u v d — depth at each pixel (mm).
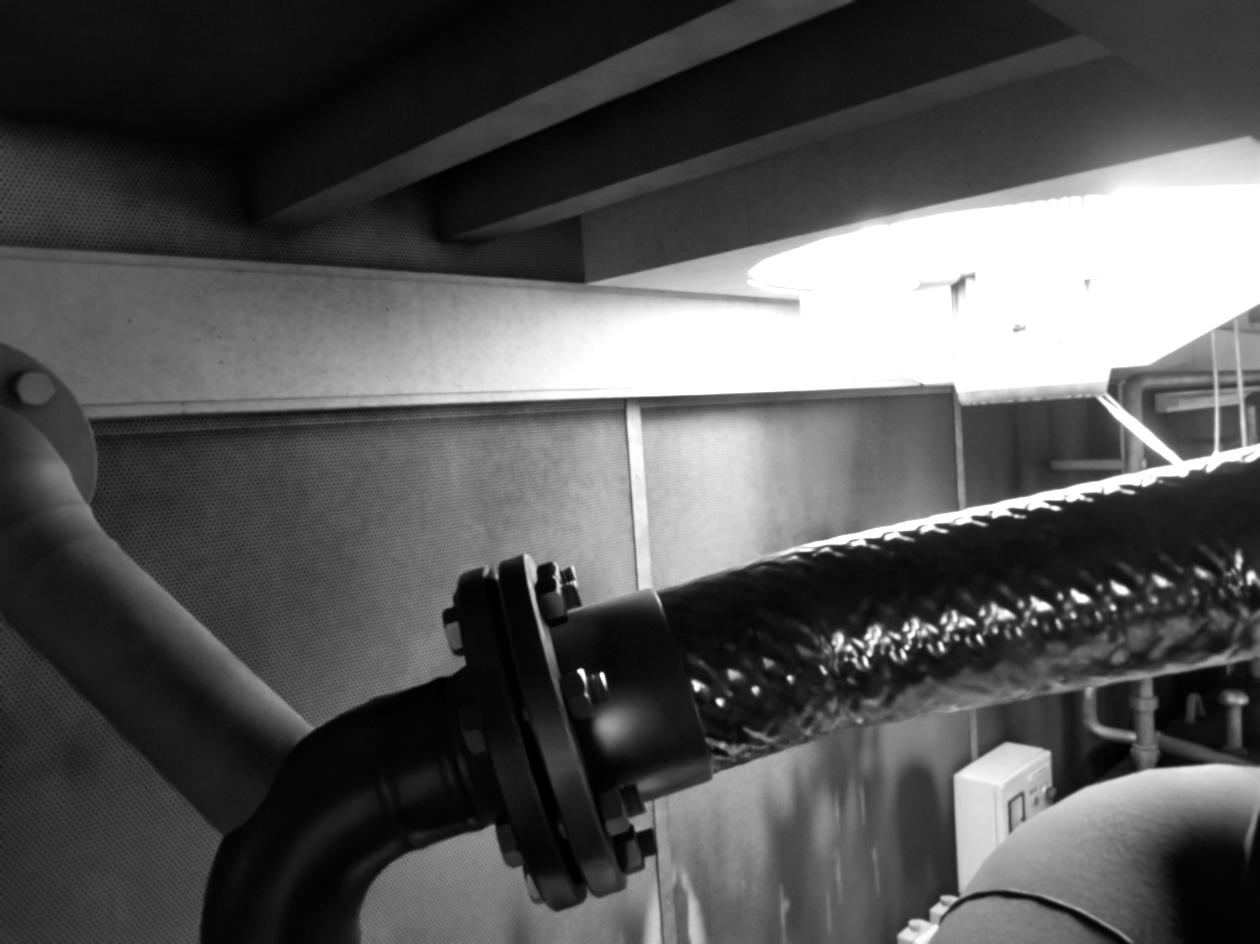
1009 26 708
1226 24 293
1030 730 2425
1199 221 1125
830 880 1819
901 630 529
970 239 1170
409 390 1139
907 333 1403
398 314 1130
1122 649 513
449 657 1243
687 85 928
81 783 945
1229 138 750
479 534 1278
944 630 525
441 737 536
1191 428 3351
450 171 1206
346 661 1144
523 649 500
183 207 1020
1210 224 1118
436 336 1165
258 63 828
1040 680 528
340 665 1139
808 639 539
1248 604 493
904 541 554
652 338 1420
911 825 2024
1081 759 2650
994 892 568
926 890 2065
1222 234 1110
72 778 939
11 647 905
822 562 563
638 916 1471
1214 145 763
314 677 1116
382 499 1180
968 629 522
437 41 799
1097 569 509
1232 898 543
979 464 2249
